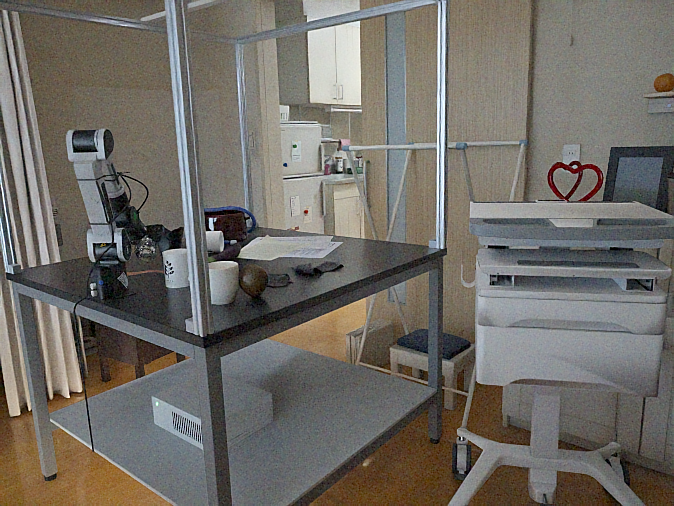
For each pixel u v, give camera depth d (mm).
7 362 2292
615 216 1275
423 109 2576
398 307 2644
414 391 1976
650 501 1689
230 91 3490
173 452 1631
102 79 3249
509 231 1250
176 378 2149
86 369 2726
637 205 1452
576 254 1363
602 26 2078
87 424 1812
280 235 2274
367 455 1657
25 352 1789
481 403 2341
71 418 1856
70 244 3203
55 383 2528
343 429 1731
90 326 3345
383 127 2737
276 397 1962
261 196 3479
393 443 2055
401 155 2715
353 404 1892
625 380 1260
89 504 1757
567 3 2141
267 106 3304
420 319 2801
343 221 4312
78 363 2549
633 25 2013
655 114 2018
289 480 1478
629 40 2029
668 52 1958
